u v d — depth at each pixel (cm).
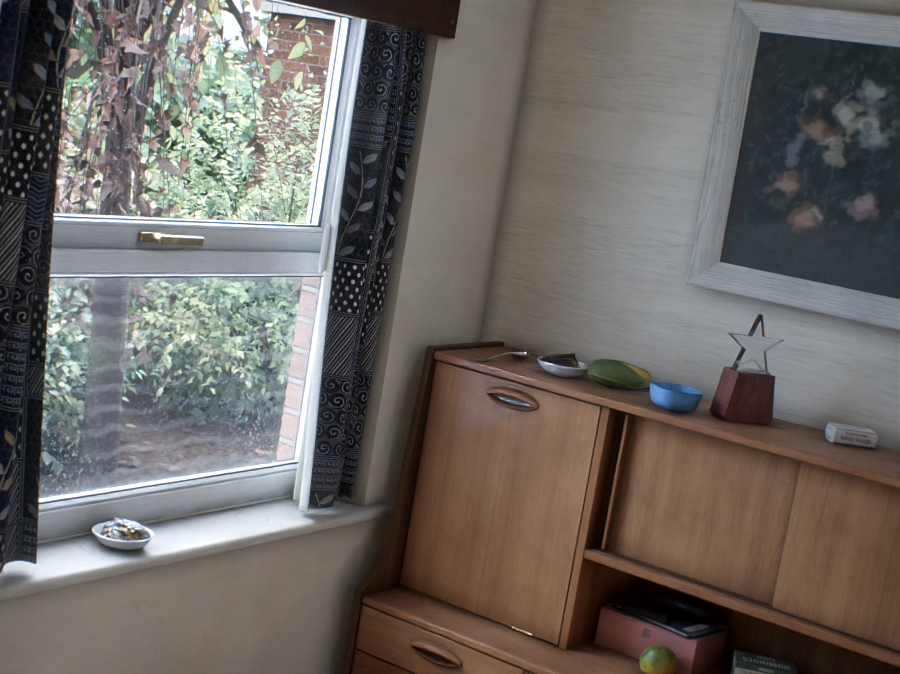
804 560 299.7
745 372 315.6
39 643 277.3
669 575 316.0
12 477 264.7
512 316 370.5
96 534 291.6
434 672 333.0
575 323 360.4
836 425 311.6
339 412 337.7
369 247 334.5
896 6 313.9
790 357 329.7
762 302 333.0
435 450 347.4
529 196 366.5
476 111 353.1
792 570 301.2
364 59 327.8
